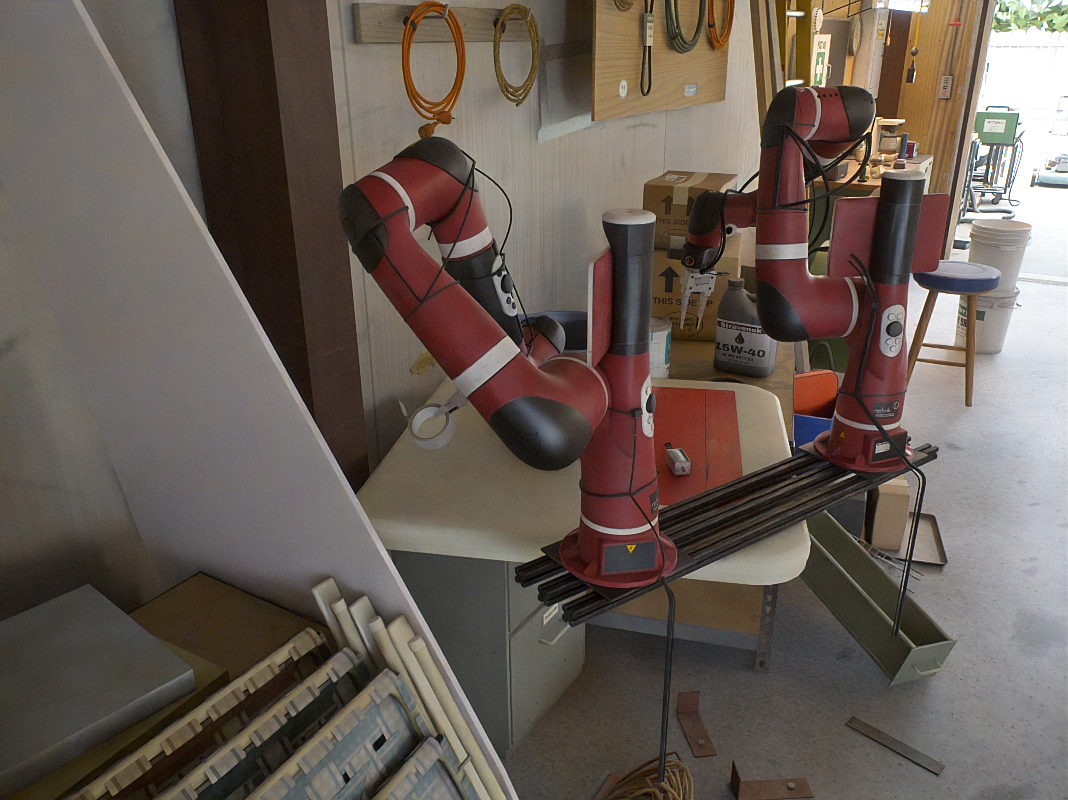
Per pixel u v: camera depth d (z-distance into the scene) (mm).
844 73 5916
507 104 2766
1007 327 5050
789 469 1906
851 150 1849
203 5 1751
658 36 3087
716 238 2154
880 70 6368
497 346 1248
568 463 1295
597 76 2777
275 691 1339
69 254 1439
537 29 2662
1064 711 2390
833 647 2649
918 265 1825
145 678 1304
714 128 4280
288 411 1321
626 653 2630
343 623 1389
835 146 1871
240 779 1193
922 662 2443
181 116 1796
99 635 1398
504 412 1251
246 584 1661
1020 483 3611
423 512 1779
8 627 1419
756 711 2399
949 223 6770
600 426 1438
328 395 1919
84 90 1216
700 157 4204
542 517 1762
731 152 4536
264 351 1282
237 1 1712
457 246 1382
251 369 1321
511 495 1847
